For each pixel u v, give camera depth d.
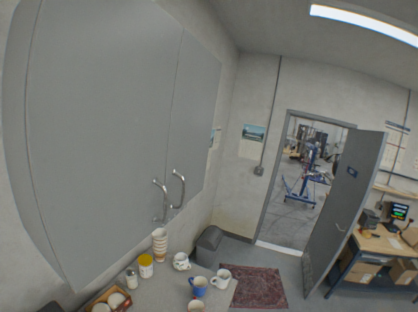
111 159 0.295
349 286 1.447
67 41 0.159
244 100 2.109
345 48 1.195
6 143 0.231
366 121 1.644
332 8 0.700
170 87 0.412
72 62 0.178
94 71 0.216
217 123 1.847
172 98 0.436
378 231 1.489
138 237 0.419
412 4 0.379
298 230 2.929
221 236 2.005
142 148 0.373
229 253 2.221
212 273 0.931
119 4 0.204
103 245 0.303
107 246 0.314
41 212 0.181
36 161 0.164
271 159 2.139
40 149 0.167
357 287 1.410
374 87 1.524
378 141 1.092
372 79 1.513
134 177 0.367
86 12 0.163
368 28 0.785
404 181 1.549
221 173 2.409
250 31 1.408
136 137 0.347
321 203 4.209
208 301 0.739
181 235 1.605
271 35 1.399
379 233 1.448
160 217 0.511
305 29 1.131
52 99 0.168
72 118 0.205
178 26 0.363
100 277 0.674
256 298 1.540
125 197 0.351
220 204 2.511
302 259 2.137
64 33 0.150
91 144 0.247
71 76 0.184
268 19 1.132
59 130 0.189
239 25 1.329
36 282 0.353
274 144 2.091
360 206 1.176
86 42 0.185
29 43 0.124
